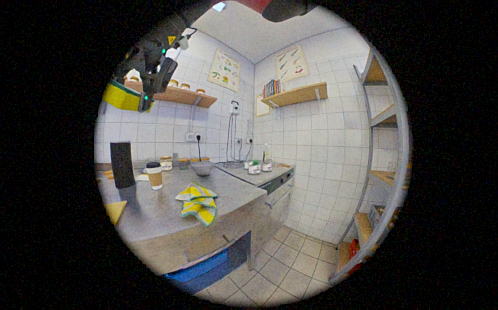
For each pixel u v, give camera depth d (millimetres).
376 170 321
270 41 724
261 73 1114
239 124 1085
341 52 379
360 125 433
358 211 377
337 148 582
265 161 909
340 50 377
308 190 750
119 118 233
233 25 487
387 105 231
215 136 869
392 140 236
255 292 182
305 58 654
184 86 485
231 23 457
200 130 752
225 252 338
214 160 873
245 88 1111
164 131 522
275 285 228
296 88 588
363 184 406
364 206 364
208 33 537
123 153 157
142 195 165
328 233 534
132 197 132
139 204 125
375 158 349
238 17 389
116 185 118
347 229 387
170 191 247
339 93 518
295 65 752
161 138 508
